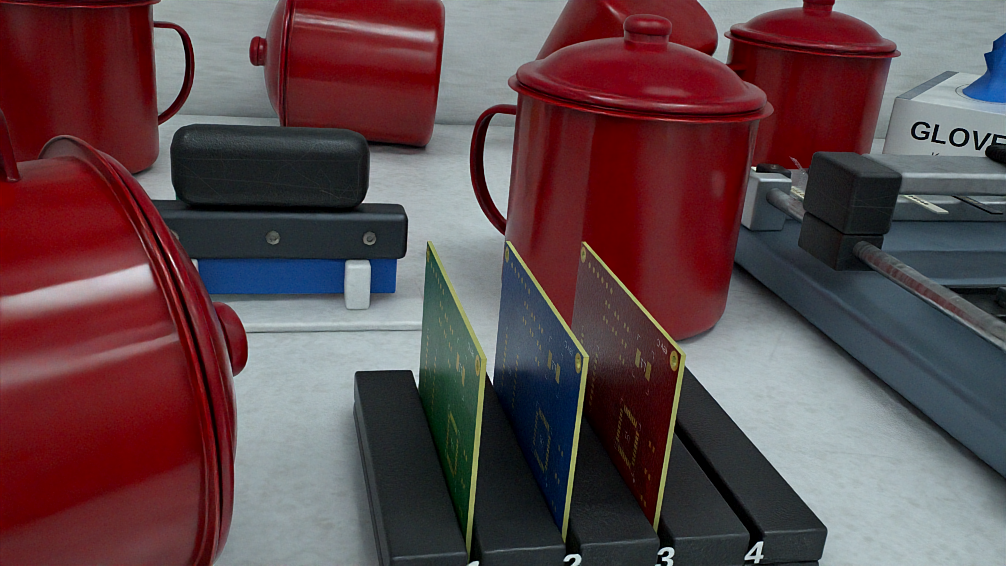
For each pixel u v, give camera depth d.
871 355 0.461
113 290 0.226
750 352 0.489
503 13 0.894
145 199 0.242
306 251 0.471
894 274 0.461
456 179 0.741
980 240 0.606
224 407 0.236
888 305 0.487
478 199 0.543
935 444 0.417
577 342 0.292
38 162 0.255
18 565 0.215
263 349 0.446
